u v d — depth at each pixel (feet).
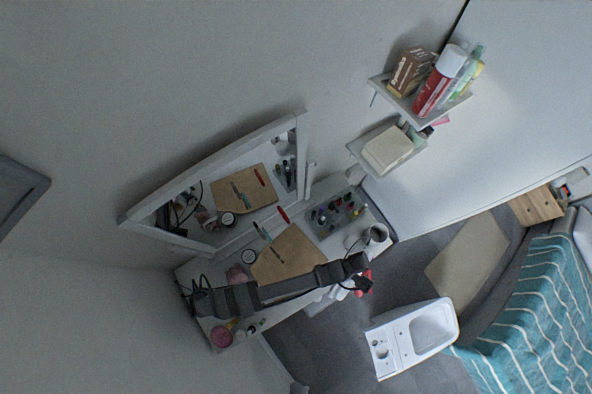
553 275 2.763
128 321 1.463
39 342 0.600
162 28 0.558
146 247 1.859
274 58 1.000
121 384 0.948
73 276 1.131
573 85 0.711
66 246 1.053
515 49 0.980
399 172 3.640
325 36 1.016
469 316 4.411
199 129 1.143
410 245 5.184
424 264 4.998
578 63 0.610
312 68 1.211
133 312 1.600
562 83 0.780
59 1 0.260
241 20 0.713
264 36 0.846
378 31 1.145
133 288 1.813
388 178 4.063
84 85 0.520
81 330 0.940
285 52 0.998
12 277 0.621
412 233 4.240
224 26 0.699
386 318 3.848
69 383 0.618
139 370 1.197
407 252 5.127
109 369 0.949
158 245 1.986
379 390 3.953
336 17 0.917
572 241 3.076
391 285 4.870
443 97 1.356
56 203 0.782
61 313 0.857
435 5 1.064
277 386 3.299
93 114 0.639
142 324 1.614
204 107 1.031
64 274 1.050
